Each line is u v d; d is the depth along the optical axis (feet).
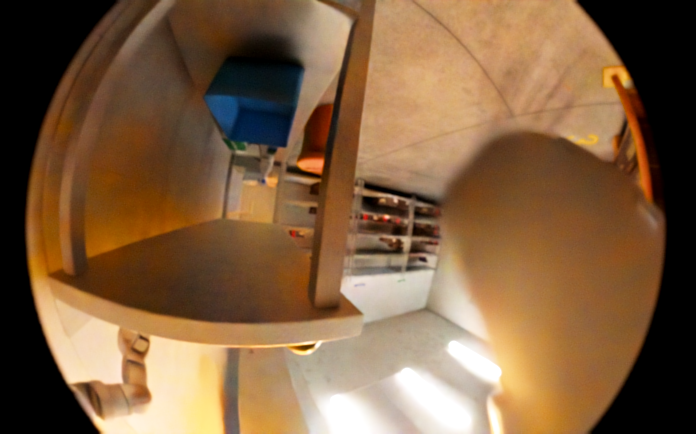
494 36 0.813
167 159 1.523
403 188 10.886
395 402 5.935
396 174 7.948
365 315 13.743
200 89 1.365
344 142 0.766
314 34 0.877
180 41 0.577
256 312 0.649
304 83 1.541
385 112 3.212
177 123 1.503
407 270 13.329
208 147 2.931
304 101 1.904
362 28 0.723
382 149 5.287
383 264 13.940
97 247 0.499
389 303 14.782
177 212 2.073
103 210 0.567
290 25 0.766
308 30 0.833
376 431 4.269
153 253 0.862
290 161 7.845
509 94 1.561
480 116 2.417
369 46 0.761
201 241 1.551
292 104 1.264
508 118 2.093
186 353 1.862
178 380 1.292
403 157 5.650
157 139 1.184
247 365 4.870
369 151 5.637
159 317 0.387
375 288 13.857
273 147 3.663
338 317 0.738
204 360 2.582
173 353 1.450
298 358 8.725
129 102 0.549
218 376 3.192
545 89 1.035
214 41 0.744
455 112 2.593
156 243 1.075
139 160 0.965
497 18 0.572
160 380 0.894
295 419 3.145
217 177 4.072
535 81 1.041
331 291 0.809
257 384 4.141
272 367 5.165
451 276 15.099
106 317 0.237
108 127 0.427
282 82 1.206
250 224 3.880
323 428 4.323
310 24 0.773
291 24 0.757
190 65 0.921
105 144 0.454
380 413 5.291
